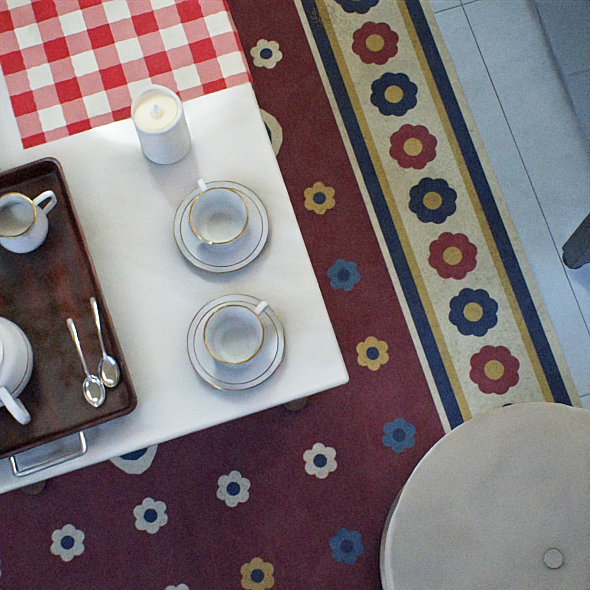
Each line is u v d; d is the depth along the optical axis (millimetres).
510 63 2250
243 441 2075
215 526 2040
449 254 2155
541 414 1658
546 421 1650
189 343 1640
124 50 1766
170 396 1641
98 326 1644
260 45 2257
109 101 1747
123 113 1742
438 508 1614
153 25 1776
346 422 2082
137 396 1641
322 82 2238
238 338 1642
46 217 1657
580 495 1612
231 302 1656
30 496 2054
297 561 2025
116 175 1720
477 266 2149
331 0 2279
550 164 2201
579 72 1992
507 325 2122
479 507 1610
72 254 1684
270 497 2051
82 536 2037
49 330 1658
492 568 1589
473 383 2097
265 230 1679
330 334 1661
